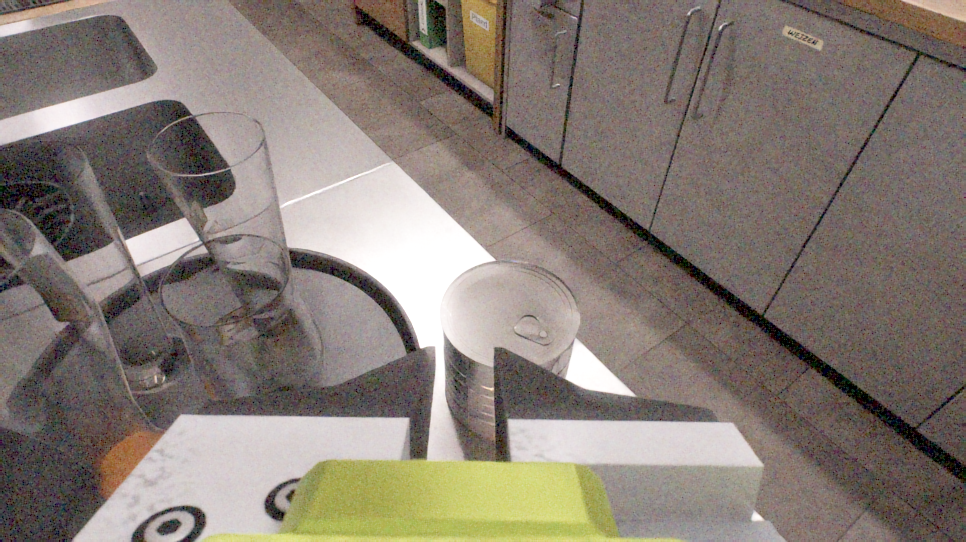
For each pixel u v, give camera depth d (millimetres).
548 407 103
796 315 1536
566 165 2068
